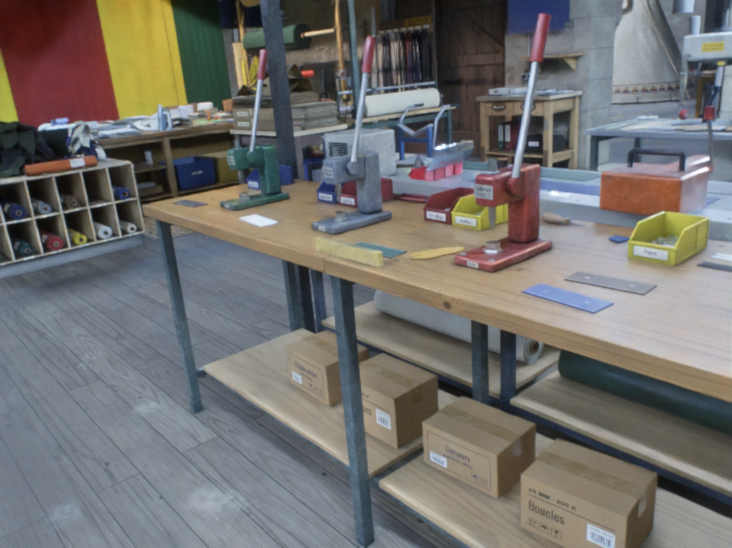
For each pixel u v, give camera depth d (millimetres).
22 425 2652
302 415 2181
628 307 1111
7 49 8415
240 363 2610
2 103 8495
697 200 1629
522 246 1431
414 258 1472
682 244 1304
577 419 2030
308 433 2071
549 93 6640
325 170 1755
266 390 2372
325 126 5590
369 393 1976
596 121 7152
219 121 7414
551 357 2452
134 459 2351
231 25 10410
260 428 2490
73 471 2307
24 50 8541
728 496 1672
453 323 2607
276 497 2080
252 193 2434
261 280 4258
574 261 1371
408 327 2832
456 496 1719
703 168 1634
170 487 2173
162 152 7401
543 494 1506
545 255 1427
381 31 8956
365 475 1770
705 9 15802
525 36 7341
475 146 8619
